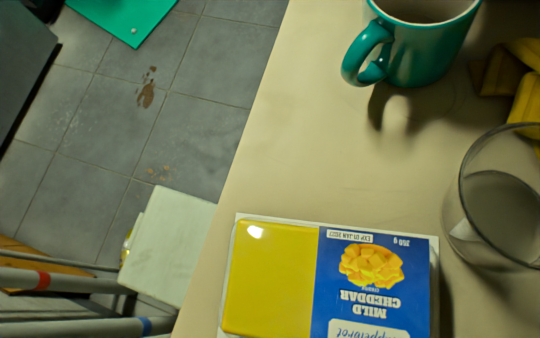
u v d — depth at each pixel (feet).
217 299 1.084
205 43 4.896
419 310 0.859
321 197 1.129
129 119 4.710
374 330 0.863
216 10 5.056
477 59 1.185
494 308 0.940
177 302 2.798
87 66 5.158
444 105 1.154
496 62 1.144
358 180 1.125
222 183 4.165
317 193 1.136
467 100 1.145
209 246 1.144
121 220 4.246
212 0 5.133
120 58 5.091
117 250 4.128
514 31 1.193
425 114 1.156
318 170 1.161
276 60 1.332
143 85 4.864
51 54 5.374
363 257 0.924
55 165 4.686
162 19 5.175
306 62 1.305
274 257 0.967
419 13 1.256
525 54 1.096
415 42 0.972
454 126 1.125
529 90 1.059
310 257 0.950
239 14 4.955
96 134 4.729
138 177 4.397
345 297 0.900
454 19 0.909
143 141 4.557
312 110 1.236
